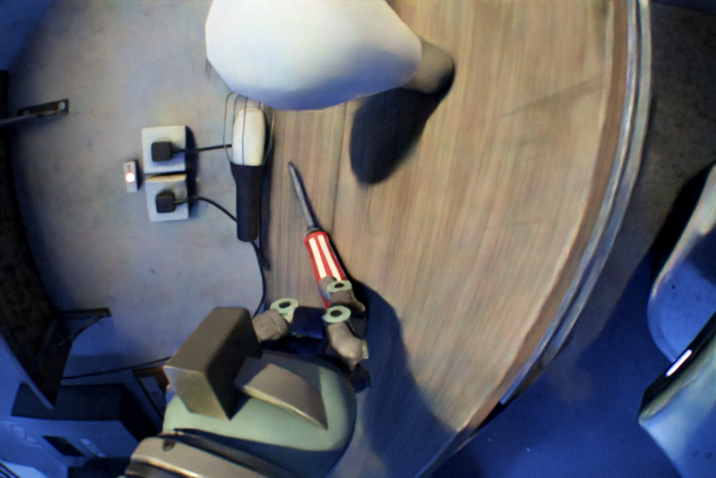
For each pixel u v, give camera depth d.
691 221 0.234
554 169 0.079
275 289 0.516
